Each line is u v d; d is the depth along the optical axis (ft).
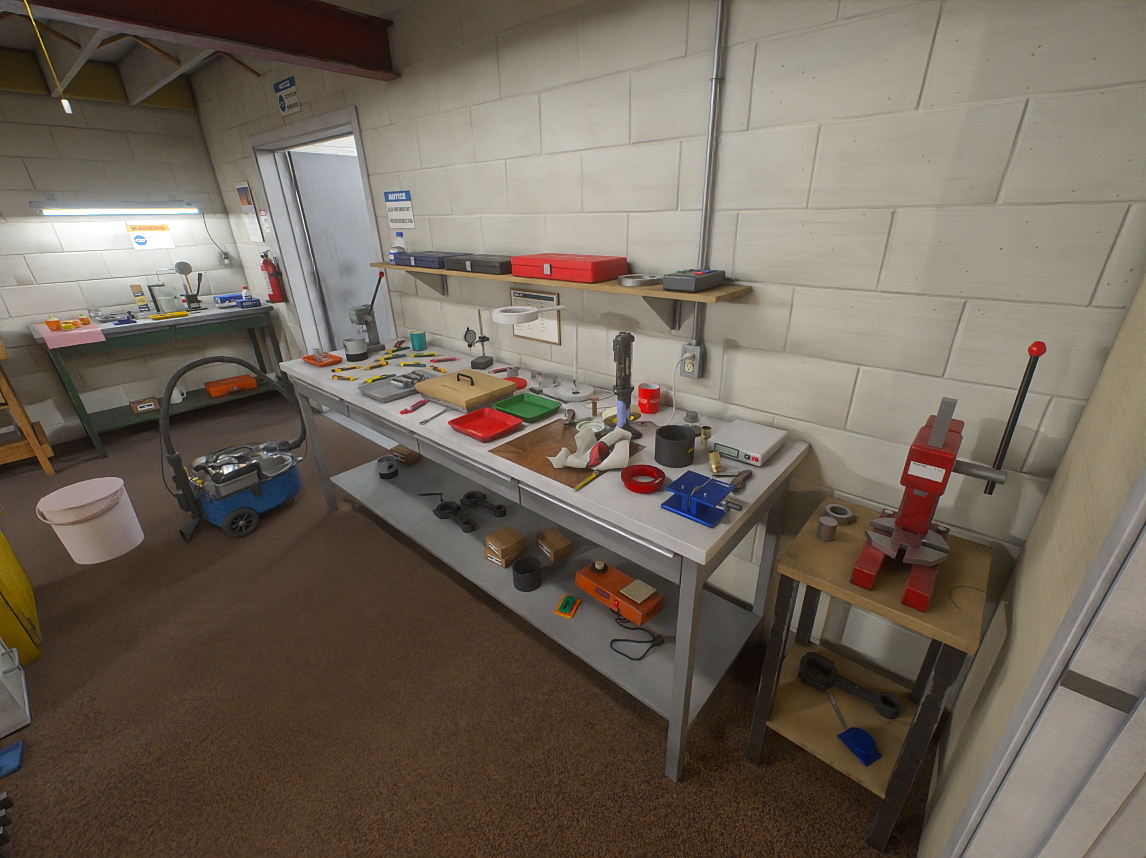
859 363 4.511
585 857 4.286
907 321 4.162
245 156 11.788
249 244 13.525
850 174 4.086
